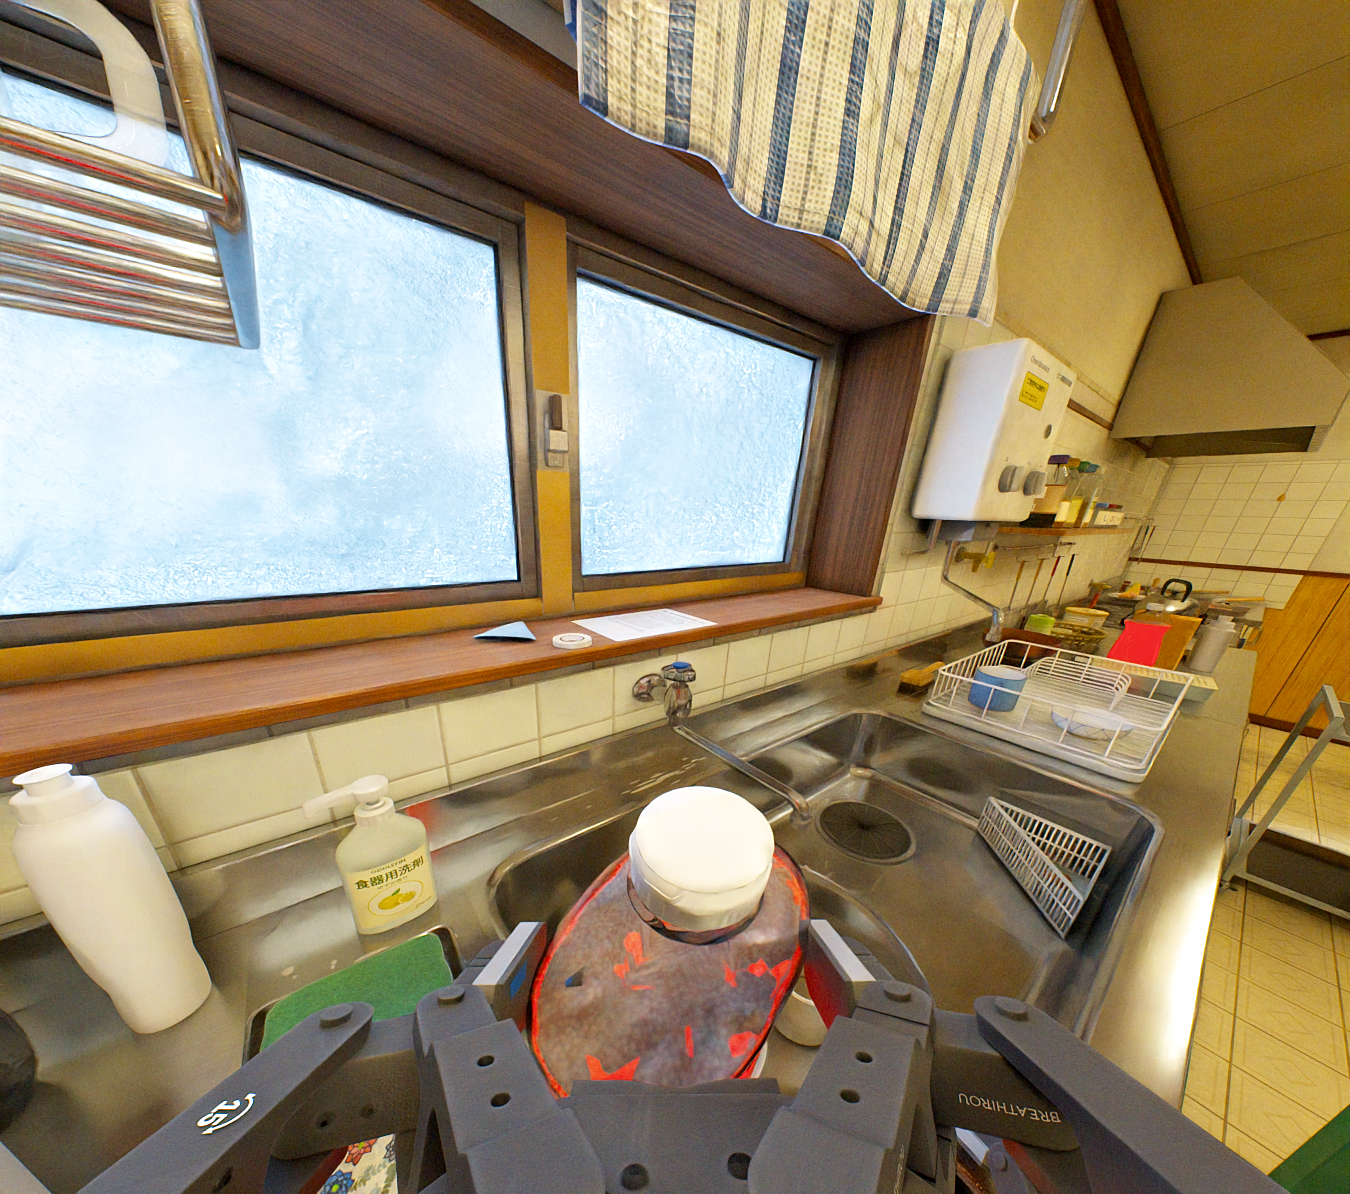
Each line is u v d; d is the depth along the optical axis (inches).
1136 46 34.50
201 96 5.52
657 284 25.45
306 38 13.60
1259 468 92.57
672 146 6.23
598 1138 2.39
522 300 22.09
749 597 36.44
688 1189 2.12
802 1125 2.15
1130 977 16.29
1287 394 53.69
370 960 14.56
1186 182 48.08
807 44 7.01
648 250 24.11
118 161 5.47
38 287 9.04
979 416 32.21
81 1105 11.97
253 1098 2.64
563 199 20.44
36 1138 11.33
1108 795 27.36
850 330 34.08
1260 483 92.84
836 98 7.38
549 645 22.55
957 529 37.74
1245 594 97.16
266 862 16.89
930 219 10.00
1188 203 51.22
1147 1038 14.38
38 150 5.17
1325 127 40.90
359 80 14.92
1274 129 41.29
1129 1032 14.53
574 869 23.19
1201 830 24.23
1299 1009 41.06
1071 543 66.00
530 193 20.12
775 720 35.14
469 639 23.06
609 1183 2.16
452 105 15.74
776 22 6.73
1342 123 40.44
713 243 23.44
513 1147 2.05
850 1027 2.97
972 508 33.68
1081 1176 2.78
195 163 5.77
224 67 14.42
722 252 24.24
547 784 23.71
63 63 13.23
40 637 16.54
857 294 28.40
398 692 17.46
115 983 12.38
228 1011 14.24
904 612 44.09
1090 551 83.05
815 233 8.03
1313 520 88.94
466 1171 1.98
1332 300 71.87
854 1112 2.31
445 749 20.28
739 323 29.50
